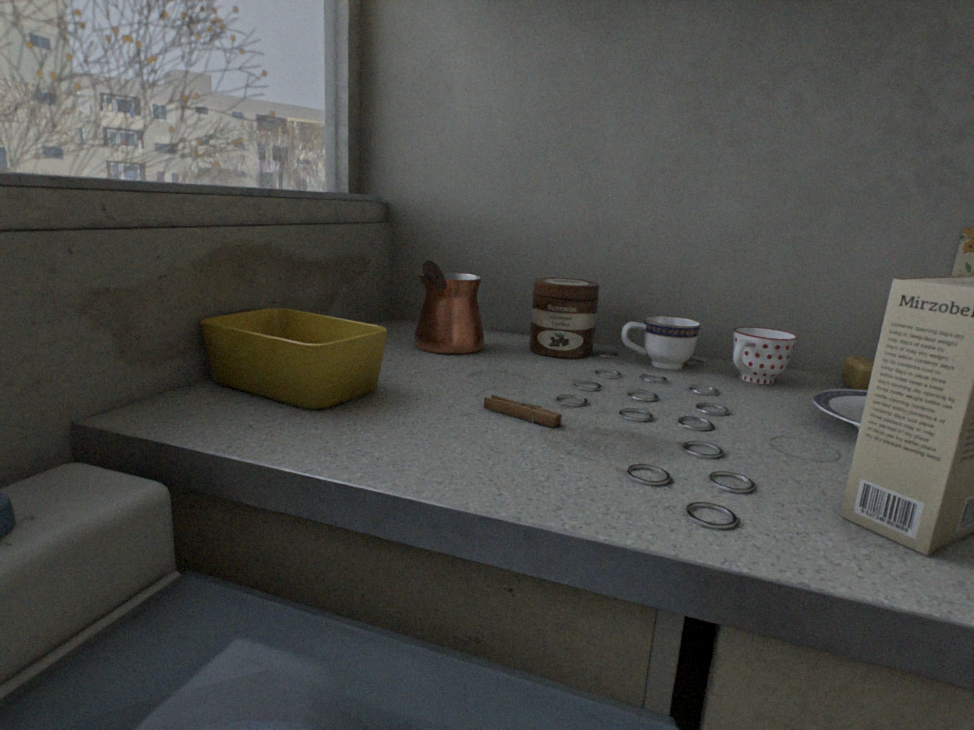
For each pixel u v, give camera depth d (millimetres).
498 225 850
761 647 339
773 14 692
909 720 321
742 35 706
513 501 380
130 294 499
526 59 790
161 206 525
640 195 780
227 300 603
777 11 690
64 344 452
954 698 312
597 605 387
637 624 380
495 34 796
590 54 763
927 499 341
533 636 407
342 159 869
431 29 822
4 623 310
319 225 730
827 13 675
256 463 411
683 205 765
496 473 417
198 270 563
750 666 344
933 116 664
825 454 487
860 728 331
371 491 383
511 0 781
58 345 448
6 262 407
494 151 829
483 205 851
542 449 463
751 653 342
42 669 322
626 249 800
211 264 577
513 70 798
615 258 807
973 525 370
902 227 694
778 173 723
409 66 843
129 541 375
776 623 316
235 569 487
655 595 335
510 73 800
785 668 337
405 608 438
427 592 429
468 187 852
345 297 806
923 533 344
